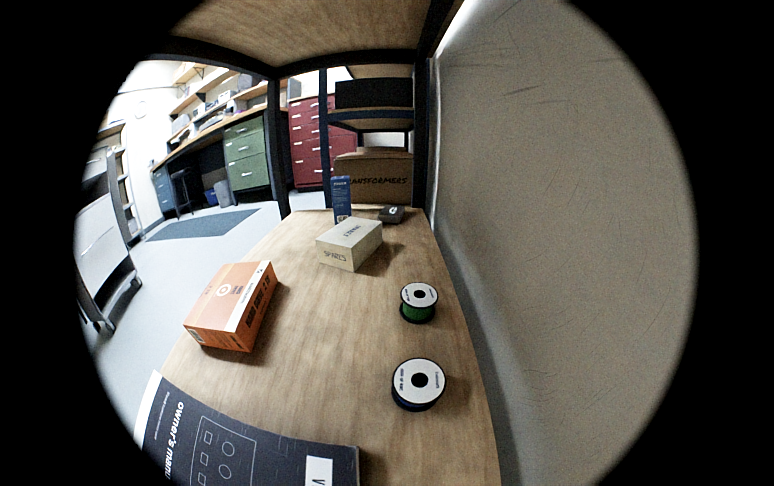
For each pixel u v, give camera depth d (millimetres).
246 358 178
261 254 387
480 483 67
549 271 143
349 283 312
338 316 253
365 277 326
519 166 182
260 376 162
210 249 824
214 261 721
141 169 931
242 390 140
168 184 1308
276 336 215
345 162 739
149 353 229
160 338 299
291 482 60
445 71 368
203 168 1826
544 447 73
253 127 1167
